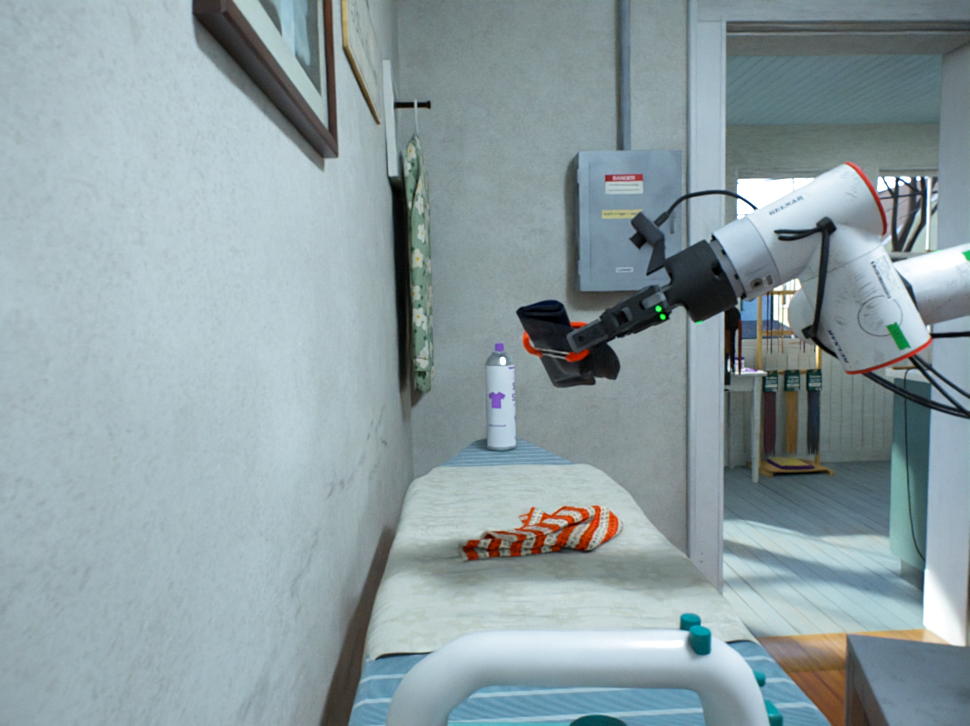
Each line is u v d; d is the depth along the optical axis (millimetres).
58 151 256
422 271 1585
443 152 1988
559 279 2036
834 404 4947
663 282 1962
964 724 749
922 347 616
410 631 648
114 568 288
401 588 747
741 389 4412
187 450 368
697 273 653
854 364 642
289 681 564
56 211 253
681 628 387
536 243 2024
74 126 267
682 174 2028
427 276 1766
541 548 843
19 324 230
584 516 895
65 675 251
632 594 722
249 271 487
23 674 227
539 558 831
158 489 332
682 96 2008
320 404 722
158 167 342
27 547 231
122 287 302
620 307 644
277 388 553
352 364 946
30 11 241
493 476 1238
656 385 2079
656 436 2093
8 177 227
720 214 2022
